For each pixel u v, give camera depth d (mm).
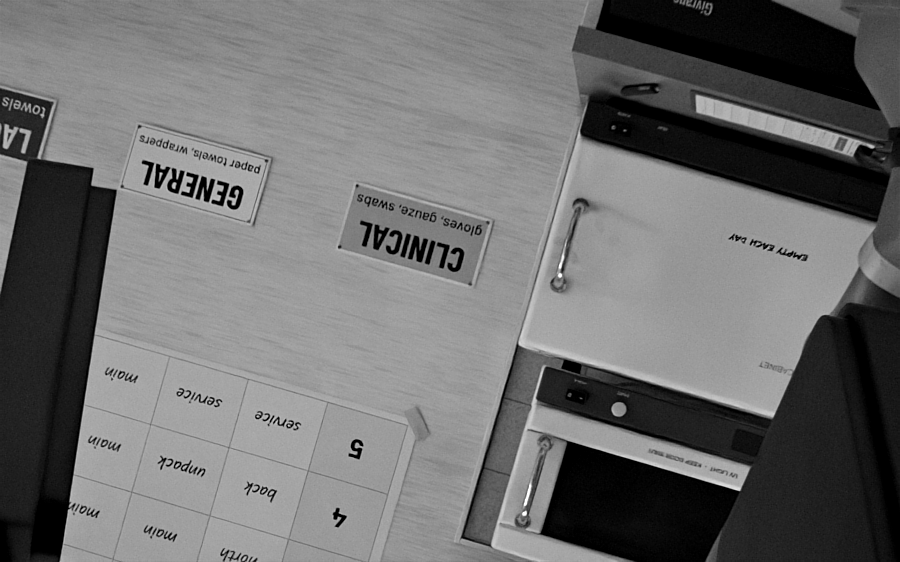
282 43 3201
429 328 3186
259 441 3221
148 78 3228
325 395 3206
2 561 149
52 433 154
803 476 180
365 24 3185
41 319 160
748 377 2790
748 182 2797
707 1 2542
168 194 3225
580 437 2822
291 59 3200
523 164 3162
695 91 2554
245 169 3210
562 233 2815
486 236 3168
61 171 172
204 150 3217
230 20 3210
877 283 2204
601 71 2631
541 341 2823
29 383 155
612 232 2807
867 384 175
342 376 3204
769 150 2897
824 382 179
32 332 159
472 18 3165
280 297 3212
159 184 3227
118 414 3247
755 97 2509
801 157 2868
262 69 3206
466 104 3170
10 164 3258
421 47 3175
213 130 3217
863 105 2651
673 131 2797
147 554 3247
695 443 2811
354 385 3202
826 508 174
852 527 167
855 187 2769
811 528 176
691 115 2785
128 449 3246
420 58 3176
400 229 3184
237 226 3217
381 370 3196
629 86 2689
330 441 3208
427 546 3195
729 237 2788
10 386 155
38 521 149
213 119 3217
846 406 173
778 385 2786
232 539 3230
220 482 3230
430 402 3189
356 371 3201
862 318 179
